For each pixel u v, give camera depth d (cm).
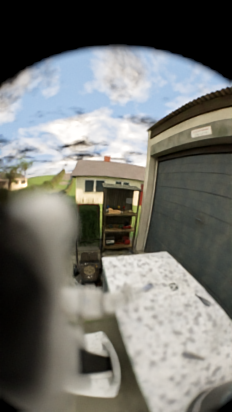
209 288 90.5
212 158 68.7
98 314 31.1
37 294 8.1
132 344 35.0
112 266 85.3
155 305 55.0
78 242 235.9
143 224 228.5
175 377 17.1
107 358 44.1
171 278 75.6
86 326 97.3
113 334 92.3
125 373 52.4
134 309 52.8
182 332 37.7
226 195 67.3
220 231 80.7
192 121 56.9
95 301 33.1
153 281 72.9
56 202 13.9
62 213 13.0
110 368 38.0
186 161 107.1
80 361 20.7
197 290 63.0
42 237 8.4
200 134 58.0
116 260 92.8
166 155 139.3
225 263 74.4
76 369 11.9
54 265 9.9
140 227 233.0
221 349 20.6
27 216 7.2
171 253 162.8
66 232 13.1
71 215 17.7
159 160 160.4
